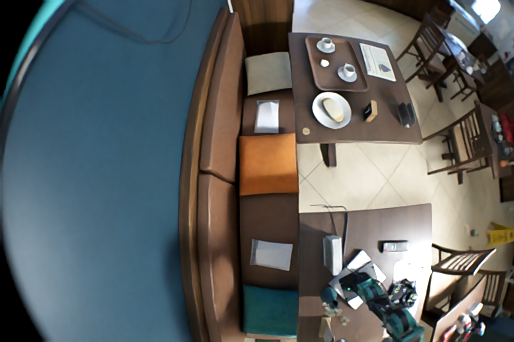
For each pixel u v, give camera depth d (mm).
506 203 1389
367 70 873
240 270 982
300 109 823
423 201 1463
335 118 781
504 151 800
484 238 1317
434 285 877
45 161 89
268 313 805
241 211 1021
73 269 118
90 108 188
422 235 698
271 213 1019
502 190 1367
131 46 262
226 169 830
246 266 957
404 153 1563
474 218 1393
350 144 1577
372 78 869
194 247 561
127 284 256
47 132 88
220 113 734
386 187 1497
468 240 1340
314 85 851
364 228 715
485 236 1321
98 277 176
